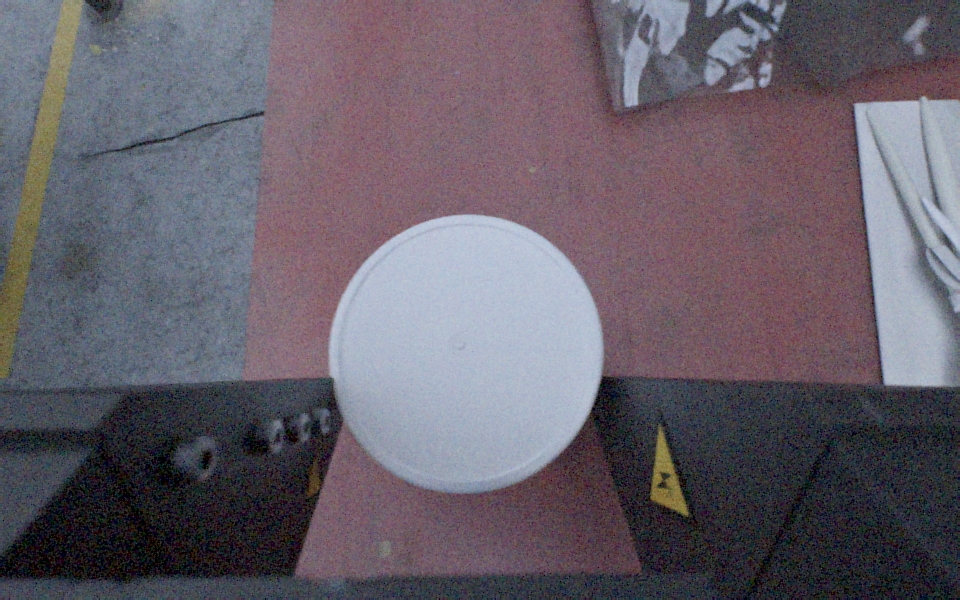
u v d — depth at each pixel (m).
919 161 0.196
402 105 0.243
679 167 0.214
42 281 1.148
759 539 0.059
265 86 1.187
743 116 0.215
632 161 0.218
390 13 0.258
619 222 0.212
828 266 0.194
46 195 1.208
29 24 1.365
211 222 1.116
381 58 0.252
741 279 0.198
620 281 0.205
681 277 0.202
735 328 0.194
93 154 1.217
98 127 1.236
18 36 1.360
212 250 1.098
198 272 1.089
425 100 0.242
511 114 0.232
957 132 0.197
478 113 0.235
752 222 0.203
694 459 0.076
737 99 0.217
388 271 0.132
